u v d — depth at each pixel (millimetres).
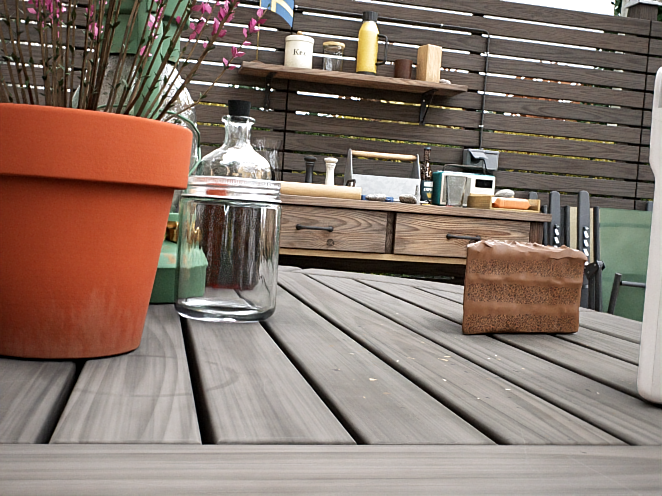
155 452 253
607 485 251
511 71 3277
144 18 575
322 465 252
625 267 2915
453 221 2769
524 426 322
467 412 341
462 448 281
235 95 3039
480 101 3258
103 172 366
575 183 3374
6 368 362
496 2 3244
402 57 3173
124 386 342
